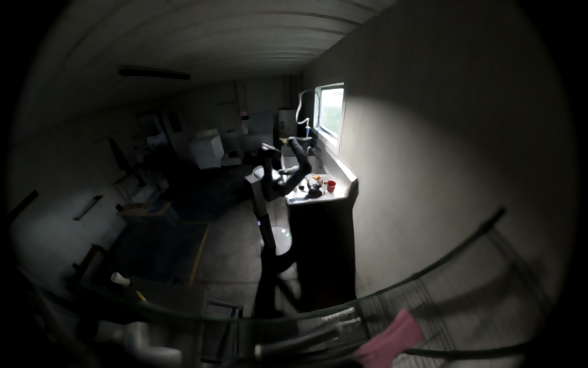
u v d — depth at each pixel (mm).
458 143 296
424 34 258
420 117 443
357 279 1095
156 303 424
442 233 375
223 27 586
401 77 474
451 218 340
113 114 1268
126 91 976
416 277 414
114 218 1354
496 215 149
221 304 705
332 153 1536
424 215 477
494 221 153
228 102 3130
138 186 1998
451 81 253
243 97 3134
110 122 1238
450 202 348
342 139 1289
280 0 397
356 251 1147
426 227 461
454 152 318
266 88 3093
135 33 262
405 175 592
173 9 255
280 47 1140
